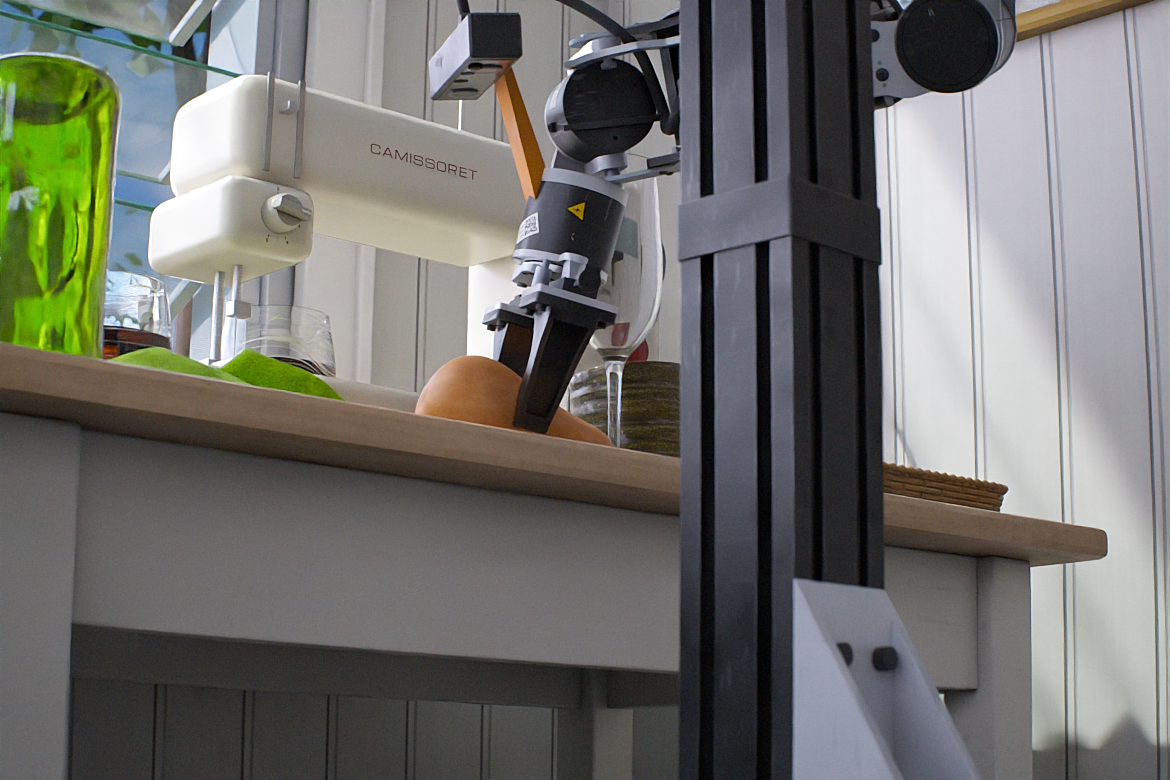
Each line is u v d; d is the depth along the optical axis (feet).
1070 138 5.020
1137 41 4.894
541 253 3.720
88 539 2.928
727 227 2.722
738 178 2.727
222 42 5.509
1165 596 4.618
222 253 4.092
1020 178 5.127
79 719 4.871
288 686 4.656
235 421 2.929
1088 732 4.723
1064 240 4.994
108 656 4.351
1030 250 5.072
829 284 2.690
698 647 2.651
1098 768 4.684
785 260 2.645
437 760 5.595
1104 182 4.921
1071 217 4.986
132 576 2.969
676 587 3.725
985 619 4.318
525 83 6.190
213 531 3.076
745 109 2.737
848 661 2.538
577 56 3.830
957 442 5.168
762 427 2.657
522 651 3.455
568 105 3.759
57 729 2.798
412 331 5.756
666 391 4.209
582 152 3.827
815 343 2.676
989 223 5.187
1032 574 4.925
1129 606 4.691
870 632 2.611
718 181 2.753
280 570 3.148
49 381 2.727
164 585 3.004
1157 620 4.625
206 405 2.895
